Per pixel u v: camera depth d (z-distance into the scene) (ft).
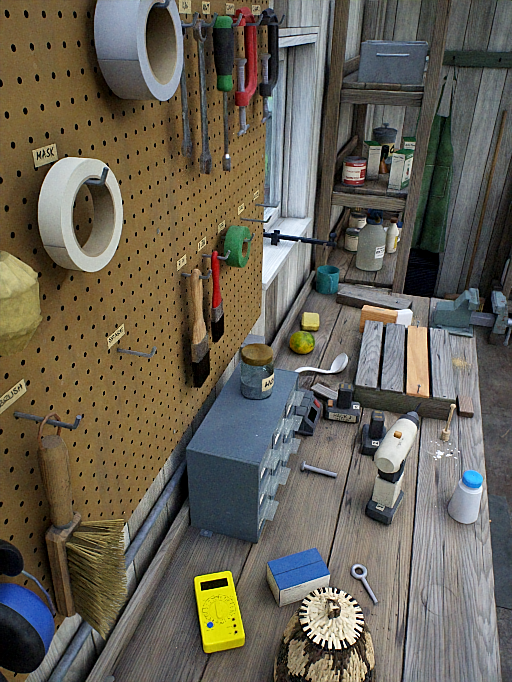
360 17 7.921
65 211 1.662
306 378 5.264
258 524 3.723
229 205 3.550
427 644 3.041
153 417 2.939
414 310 6.522
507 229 11.925
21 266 1.477
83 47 1.853
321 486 4.055
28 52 1.612
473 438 4.542
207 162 2.861
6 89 1.554
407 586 3.352
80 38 1.830
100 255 1.886
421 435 4.566
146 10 1.819
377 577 3.401
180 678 2.867
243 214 3.868
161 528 3.568
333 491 4.013
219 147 3.210
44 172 1.768
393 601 3.263
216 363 3.841
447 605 3.245
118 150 2.169
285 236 5.589
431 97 5.897
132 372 2.610
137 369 2.657
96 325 2.228
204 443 3.397
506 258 12.508
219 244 3.490
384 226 9.240
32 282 1.468
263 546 3.589
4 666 1.769
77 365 2.142
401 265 6.917
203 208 3.129
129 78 1.889
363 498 3.959
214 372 3.831
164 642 3.031
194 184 2.948
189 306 3.172
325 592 2.602
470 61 10.796
